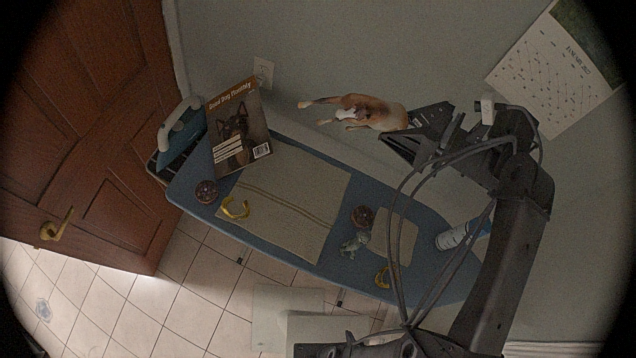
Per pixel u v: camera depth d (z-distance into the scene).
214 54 0.658
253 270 1.408
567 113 0.344
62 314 0.866
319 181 0.757
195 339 1.126
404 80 0.530
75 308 0.923
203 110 0.707
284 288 1.393
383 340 1.376
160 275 1.229
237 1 0.472
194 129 0.694
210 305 1.246
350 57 0.535
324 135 0.826
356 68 0.557
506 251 0.185
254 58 0.628
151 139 0.826
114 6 0.352
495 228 0.215
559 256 0.505
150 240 1.092
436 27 0.381
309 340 0.533
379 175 0.895
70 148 0.427
